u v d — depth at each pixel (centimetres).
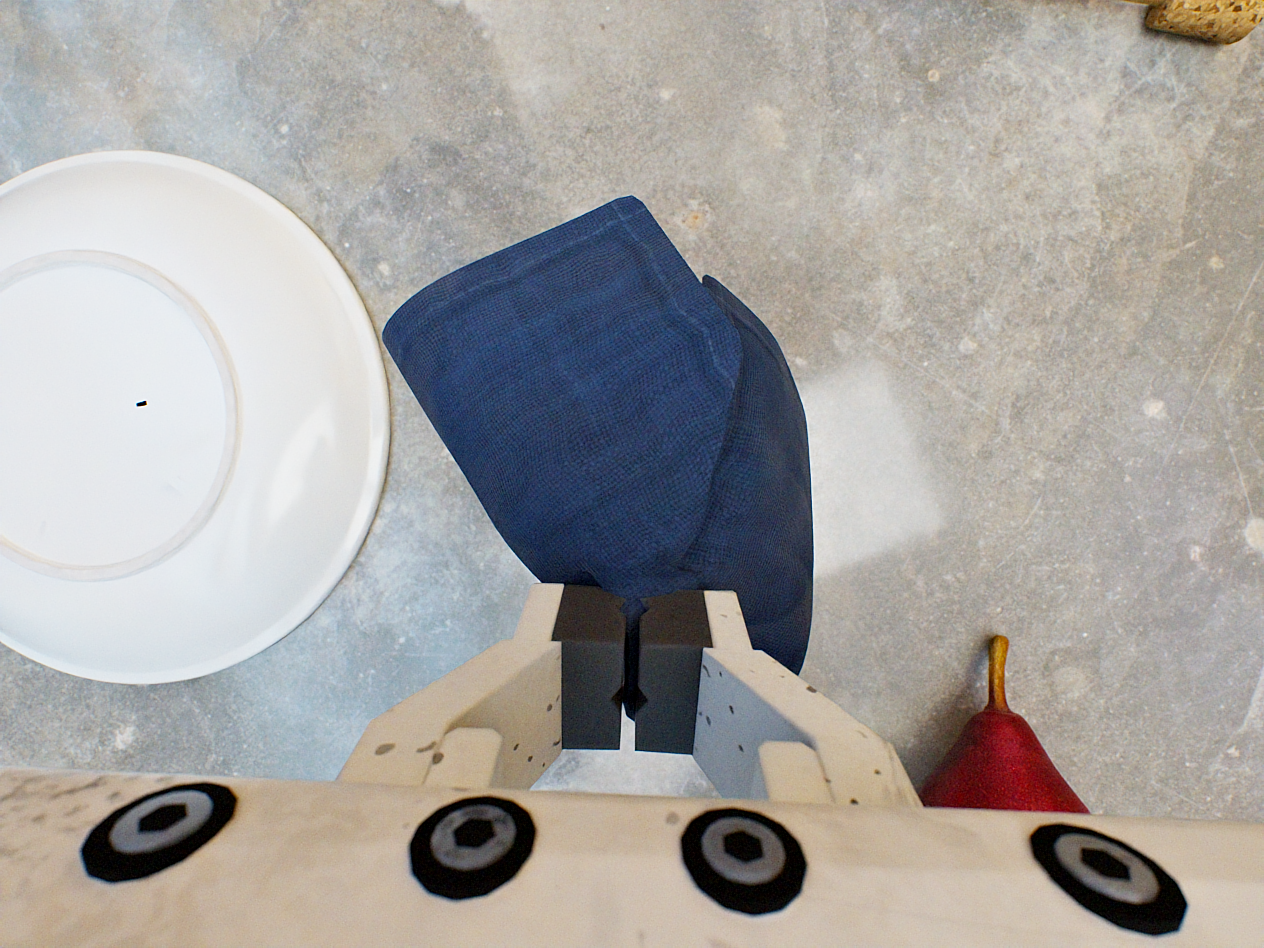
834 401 27.2
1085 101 26.2
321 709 29.0
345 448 27.2
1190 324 26.2
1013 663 27.1
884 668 27.5
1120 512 26.7
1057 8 26.1
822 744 6.0
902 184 26.7
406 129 27.9
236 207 27.2
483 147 27.7
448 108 27.7
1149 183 26.2
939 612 27.2
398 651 28.7
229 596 27.0
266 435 26.1
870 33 26.6
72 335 26.4
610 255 10.6
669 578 9.0
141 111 28.5
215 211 26.8
